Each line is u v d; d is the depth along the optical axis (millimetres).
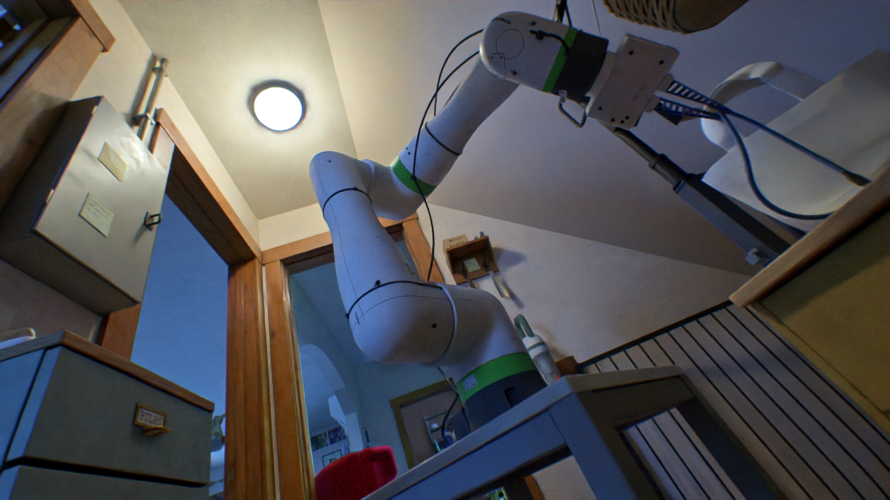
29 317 680
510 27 556
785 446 1401
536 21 556
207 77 1701
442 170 826
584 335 1745
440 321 520
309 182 2338
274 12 1600
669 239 1892
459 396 605
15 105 771
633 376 423
